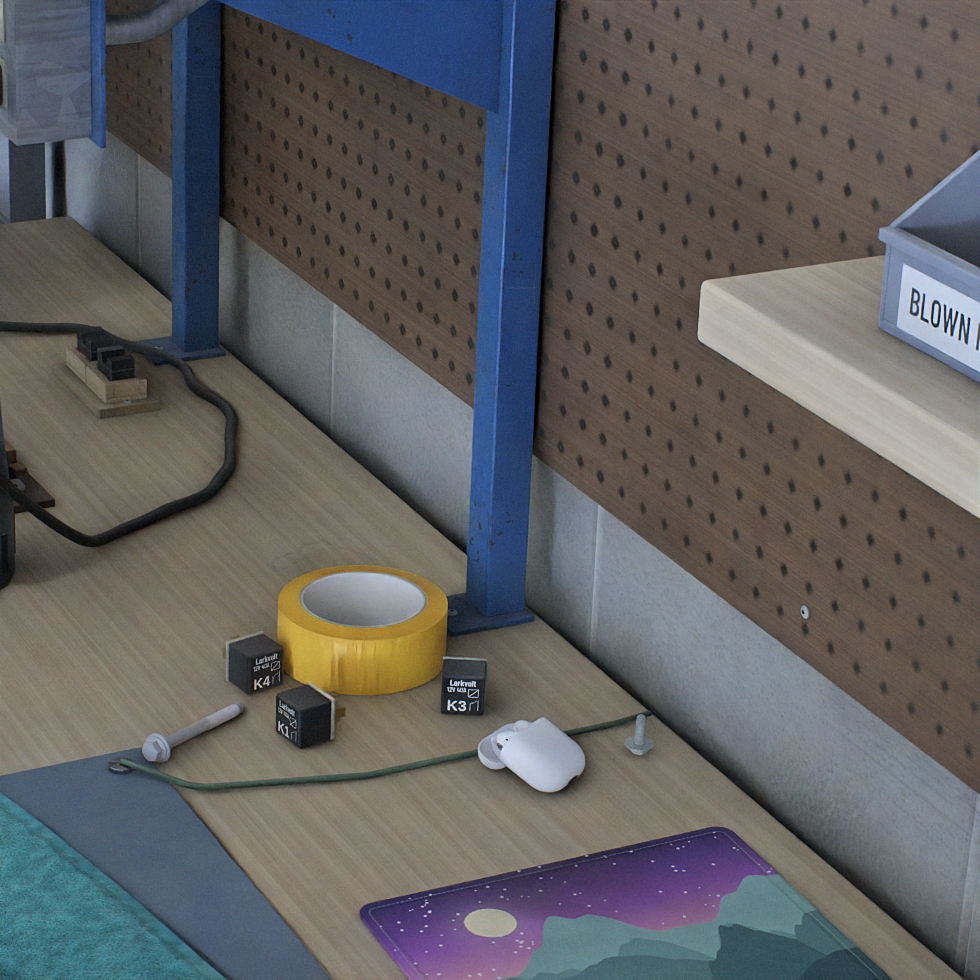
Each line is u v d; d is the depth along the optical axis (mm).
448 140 1872
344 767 1669
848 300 1054
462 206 1868
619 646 1821
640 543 1775
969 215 1027
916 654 1478
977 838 1505
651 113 1634
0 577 1859
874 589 1504
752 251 1561
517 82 1710
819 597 1553
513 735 1659
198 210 2226
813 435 1534
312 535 1967
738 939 1510
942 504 1437
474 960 1481
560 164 1740
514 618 1852
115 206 2540
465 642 1826
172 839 1578
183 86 2185
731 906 1541
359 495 2033
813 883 1571
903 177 1424
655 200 1645
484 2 1694
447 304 1910
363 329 2101
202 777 1650
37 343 2284
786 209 1524
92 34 1629
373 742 1698
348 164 2018
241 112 2180
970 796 1498
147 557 1922
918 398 965
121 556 1922
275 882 1548
